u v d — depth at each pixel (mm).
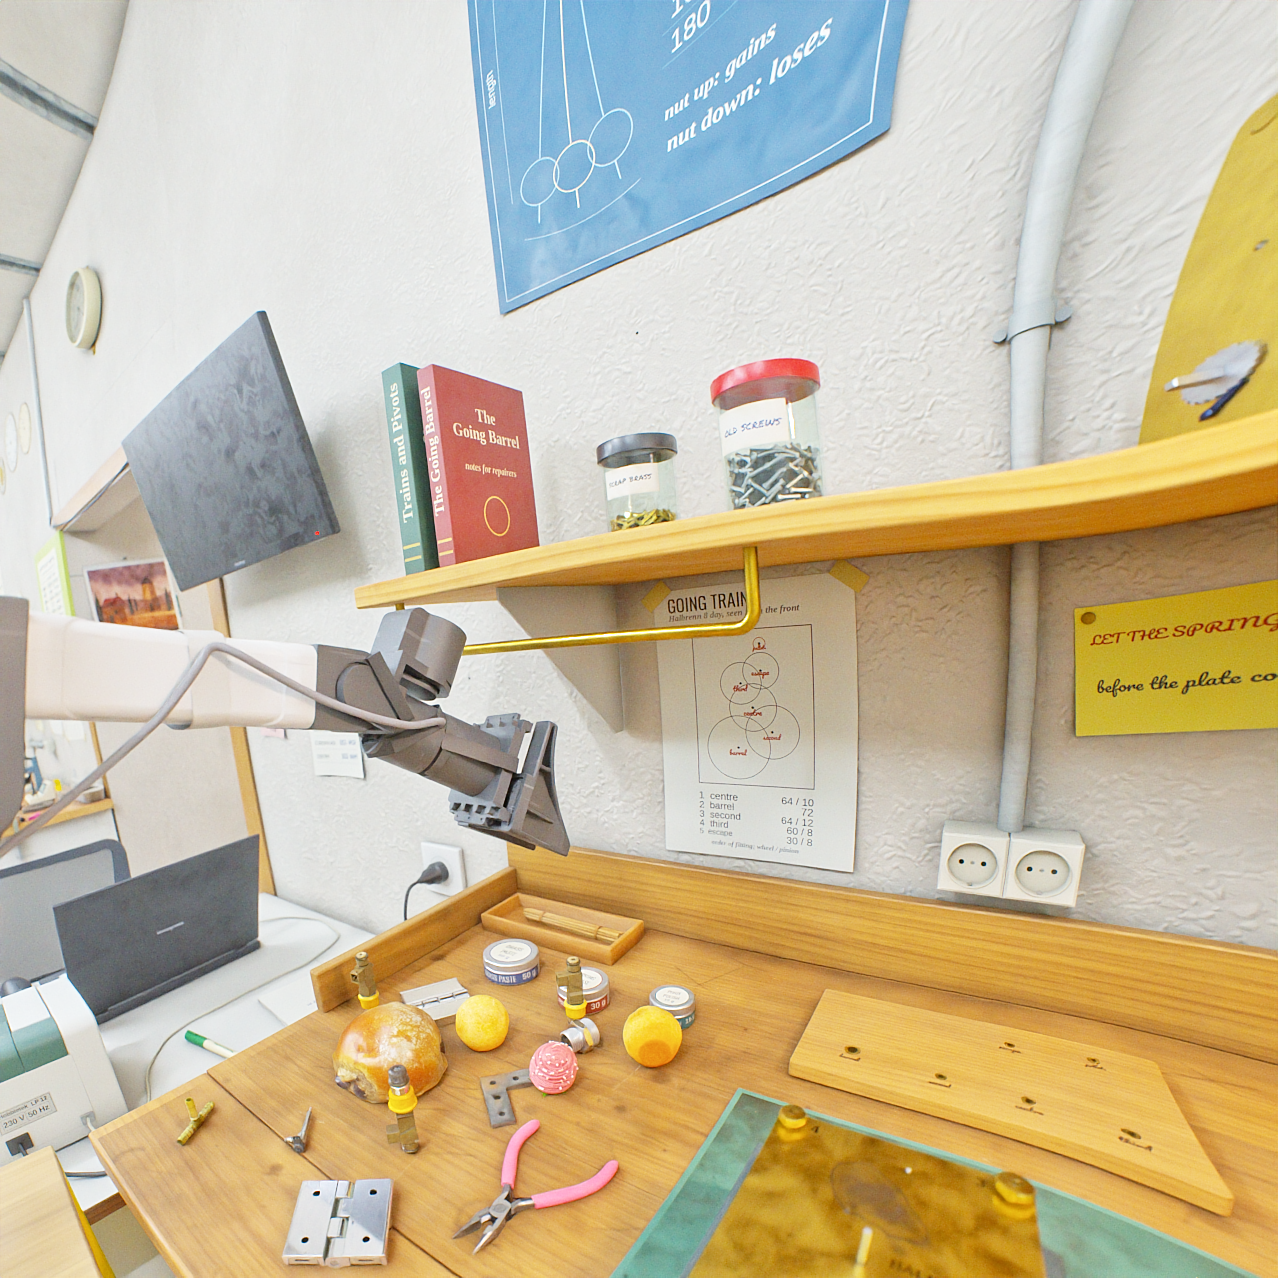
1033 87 372
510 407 625
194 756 2459
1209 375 277
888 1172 256
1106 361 373
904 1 399
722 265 526
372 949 701
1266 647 357
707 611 639
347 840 1202
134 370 1401
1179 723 387
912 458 470
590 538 439
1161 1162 312
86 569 2087
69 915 845
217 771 2536
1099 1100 355
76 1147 674
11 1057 629
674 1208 367
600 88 545
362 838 1166
